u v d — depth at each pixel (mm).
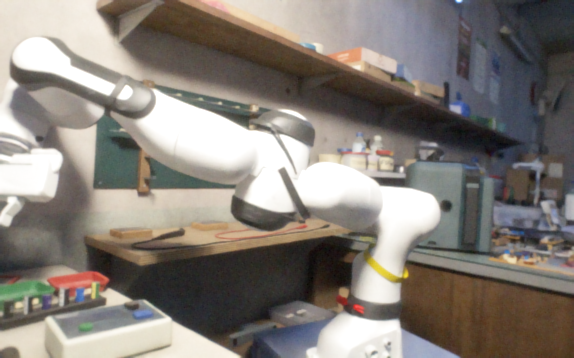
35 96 661
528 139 5021
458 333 1256
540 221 2300
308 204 683
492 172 3799
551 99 5351
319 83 1491
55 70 620
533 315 1125
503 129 3569
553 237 1731
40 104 721
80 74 619
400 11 2168
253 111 1291
